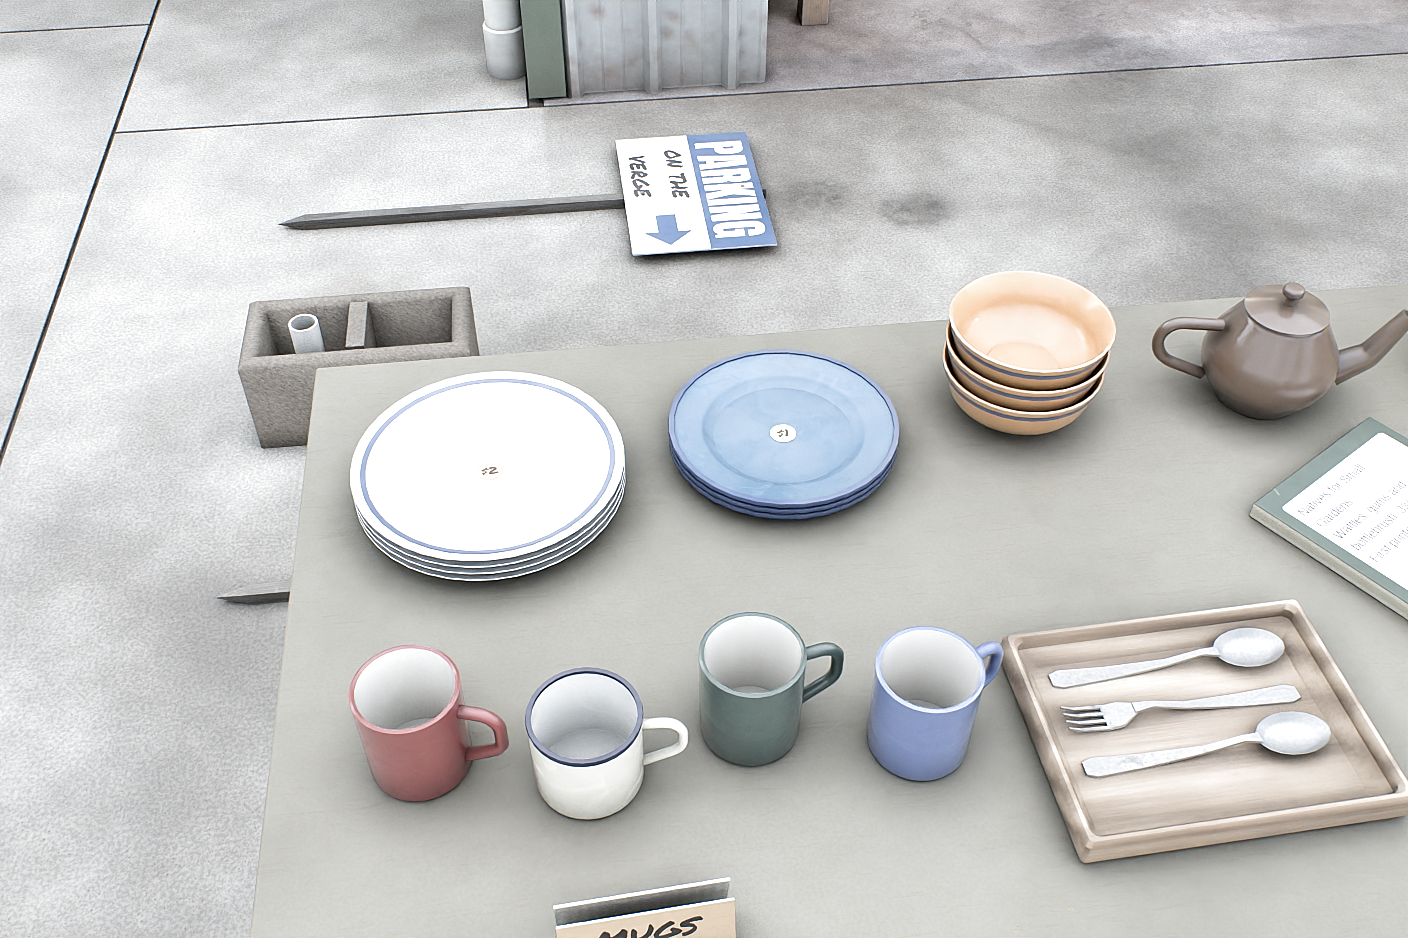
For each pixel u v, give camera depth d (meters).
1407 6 3.683
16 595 2.201
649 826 1.041
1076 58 3.475
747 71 3.363
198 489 2.373
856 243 2.898
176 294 2.769
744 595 1.205
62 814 1.915
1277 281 2.803
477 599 1.201
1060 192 3.037
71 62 3.456
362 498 1.227
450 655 1.157
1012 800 1.057
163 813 1.916
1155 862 1.020
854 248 2.885
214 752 1.989
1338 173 3.094
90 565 2.247
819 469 1.291
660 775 1.073
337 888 1.004
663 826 1.041
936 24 3.607
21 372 2.595
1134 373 1.420
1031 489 1.299
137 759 1.980
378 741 1.000
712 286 2.790
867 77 3.405
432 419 1.311
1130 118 3.265
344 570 1.225
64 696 2.059
